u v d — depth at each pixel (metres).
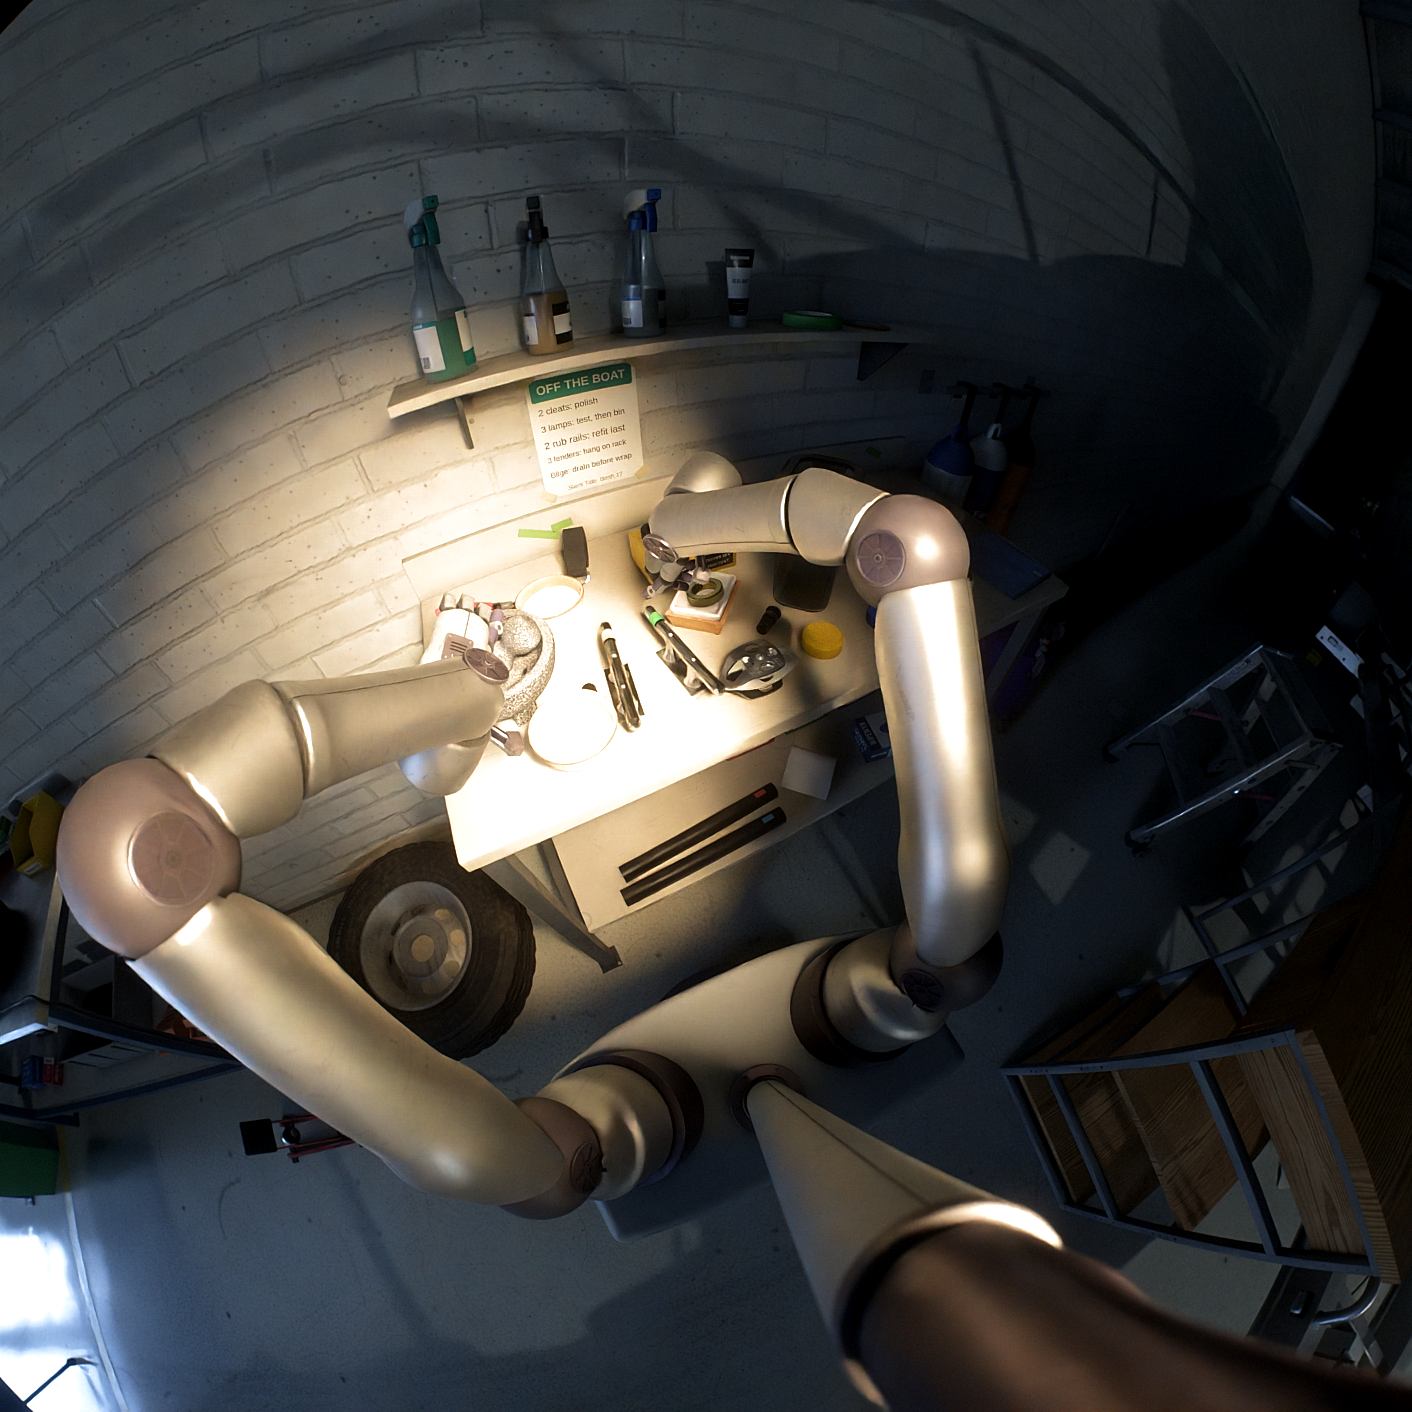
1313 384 3.601
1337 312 2.393
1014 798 1.632
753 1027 0.518
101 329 0.219
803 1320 0.644
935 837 0.358
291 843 1.070
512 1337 0.549
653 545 0.525
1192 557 2.852
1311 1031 0.297
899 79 0.470
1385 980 0.296
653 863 1.149
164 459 0.408
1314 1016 0.313
